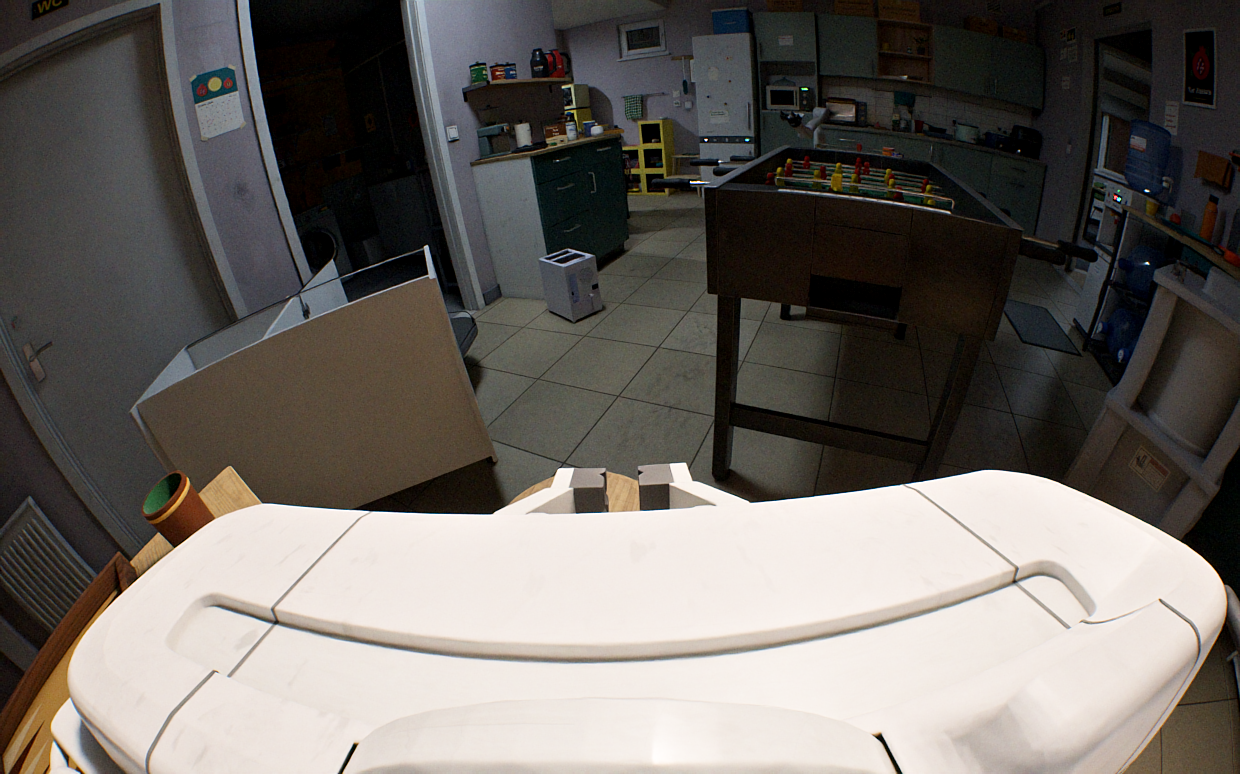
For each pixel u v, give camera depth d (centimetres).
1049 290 237.6
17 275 42.3
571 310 231.3
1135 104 283.5
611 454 151.0
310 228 331.1
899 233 75.4
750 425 123.2
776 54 350.6
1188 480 50.5
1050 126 251.5
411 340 106.8
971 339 80.8
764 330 211.7
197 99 88.3
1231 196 60.1
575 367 199.3
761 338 205.5
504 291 278.3
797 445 145.1
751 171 113.3
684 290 259.3
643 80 461.0
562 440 159.2
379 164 388.5
